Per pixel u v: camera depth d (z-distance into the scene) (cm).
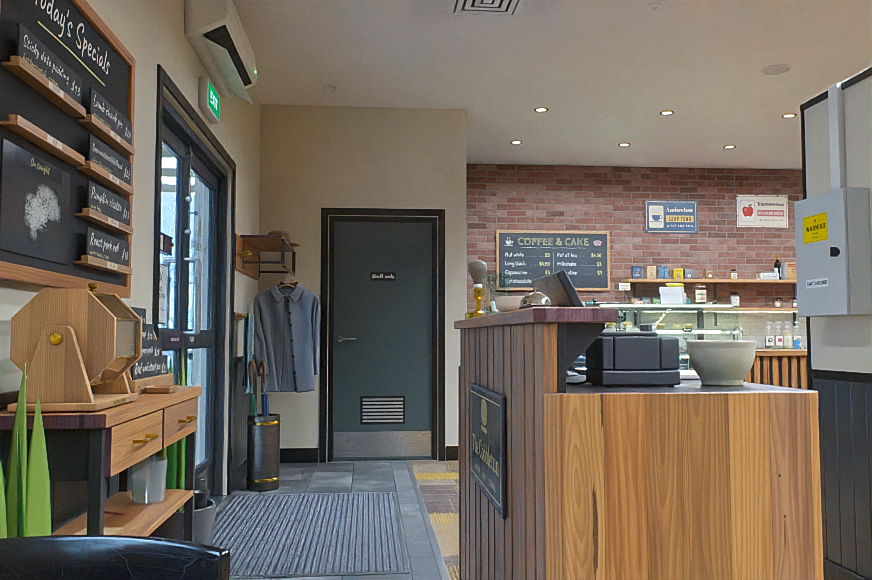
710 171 915.7
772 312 911.1
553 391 165.1
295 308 586.5
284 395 649.9
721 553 163.9
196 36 391.7
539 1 460.3
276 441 535.2
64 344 186.9
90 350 190.8
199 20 388.3
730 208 915.3
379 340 665.4
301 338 586.0
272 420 533.0
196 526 291.0
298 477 580.3
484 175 890.8
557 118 706.9
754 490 165.4
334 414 658.3
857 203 296.7
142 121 317.6
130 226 289.5
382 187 667.7
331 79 599.3
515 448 196.2
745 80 603.2
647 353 182.7
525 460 182.5
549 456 161.8
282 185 660.0
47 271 215.0
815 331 332.8
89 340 190.9
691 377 213.6
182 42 385.2
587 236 894.3
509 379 203.2
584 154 846.8
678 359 183.3
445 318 666.0
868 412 297.8
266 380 580.9
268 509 470.2
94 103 245.5
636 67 573.4
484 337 245.0
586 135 766.8
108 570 114.8
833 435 319.9
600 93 634.5
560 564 160.7
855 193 296.8
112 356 191.2
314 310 585.9
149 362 260.6
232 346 522.4
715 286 905.8
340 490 531.3
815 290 314.3
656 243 904.7
